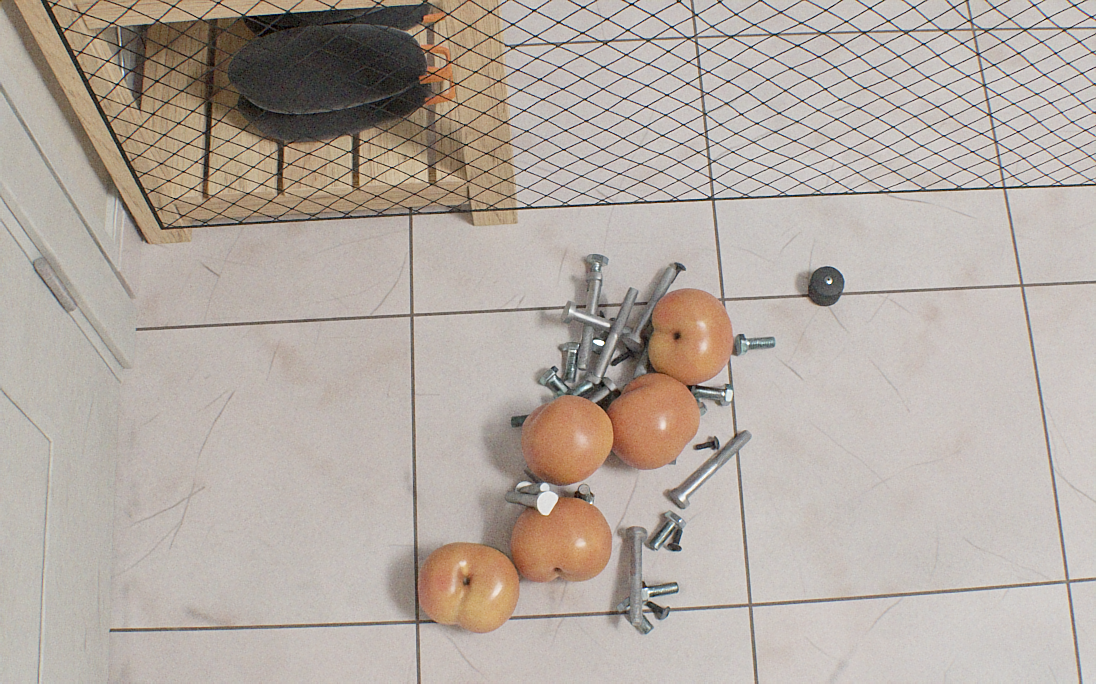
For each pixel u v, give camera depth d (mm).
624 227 1589
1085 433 1491
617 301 1559
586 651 1428
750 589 1446
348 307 1565
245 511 1488
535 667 1424
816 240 1578
